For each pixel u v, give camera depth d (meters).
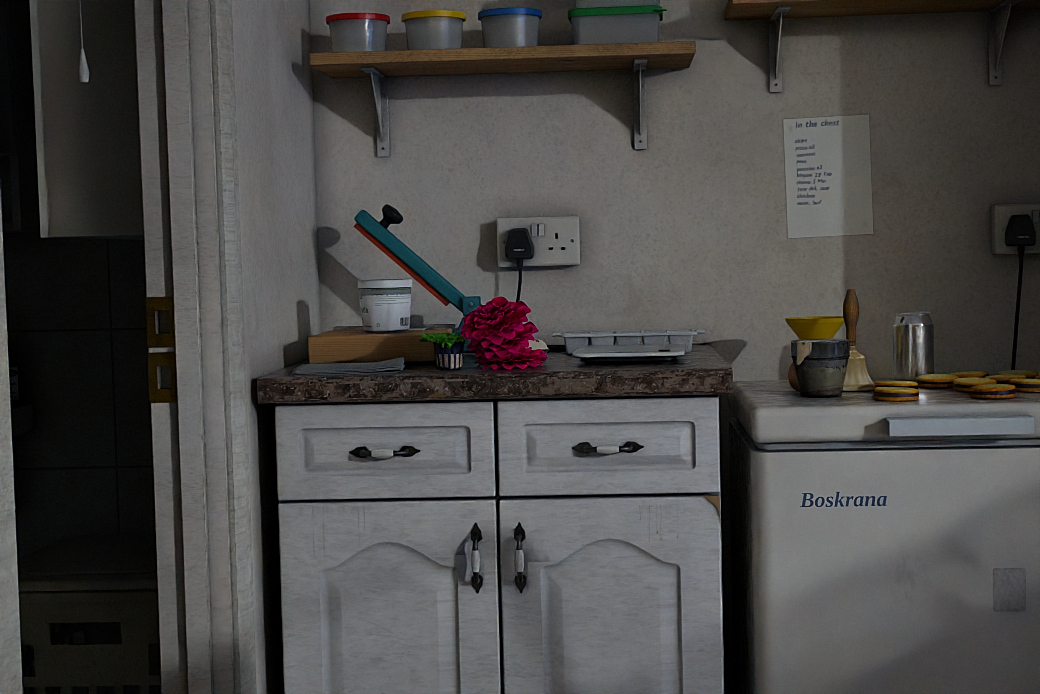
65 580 2.560
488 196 2.959
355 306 2.984
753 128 2.927
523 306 2.422
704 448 2.382
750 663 2.498
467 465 2.408
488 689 2.421
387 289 2.621
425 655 2.423
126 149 2.363
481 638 2.417
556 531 2.401
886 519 2.380
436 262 2.972
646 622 2.403
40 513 3.039
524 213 2.958
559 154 2.948
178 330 2.221
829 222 2.930
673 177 2.940
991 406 2.360
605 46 2.712
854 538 2.384
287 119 2.725
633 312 2.959
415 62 2.737
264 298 2.513
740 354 2.954
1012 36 2.894
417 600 2.419
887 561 2.384
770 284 2.943
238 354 2.262
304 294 2.840
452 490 2.405
